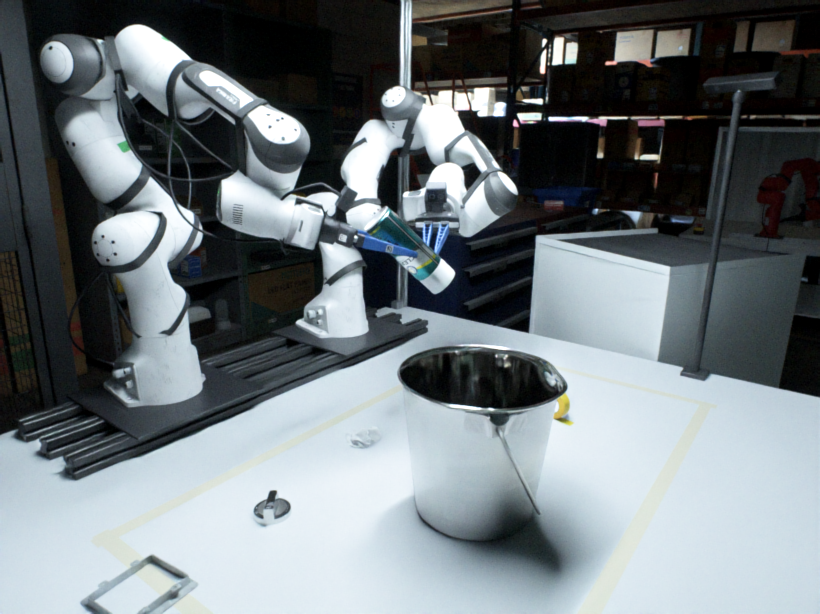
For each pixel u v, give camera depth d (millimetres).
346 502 935
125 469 1018
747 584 768
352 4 4904
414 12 7708
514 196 1317
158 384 1161
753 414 1266
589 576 780
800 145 4787
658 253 1831
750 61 5045
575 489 980
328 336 1587
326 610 717
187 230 1167
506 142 6566
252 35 4130
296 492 960
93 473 1004
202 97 970
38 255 1695
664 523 893
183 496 943
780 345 1837
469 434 773
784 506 938
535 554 822
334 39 4806
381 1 5191
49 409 1151
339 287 1566
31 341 1730
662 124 9444
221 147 3715
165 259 1110
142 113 3578
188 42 3692
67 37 979
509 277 2742
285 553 816
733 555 823
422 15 7876
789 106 4943
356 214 1475
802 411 1283
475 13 7509
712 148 6044
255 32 4143
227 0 3530
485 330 1818
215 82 969
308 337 1587
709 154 5978
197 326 3690
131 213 1075
